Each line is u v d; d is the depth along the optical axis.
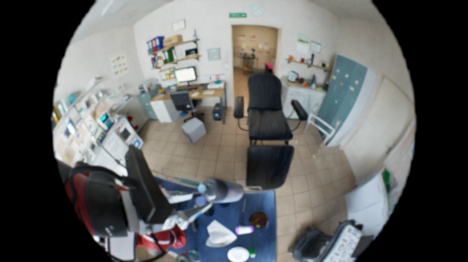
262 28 4.289
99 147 0.640
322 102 1.865
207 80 2.256
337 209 0.680
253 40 4.870
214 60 1.939
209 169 1.530
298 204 0.994
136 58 1.612
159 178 0.682
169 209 0.062
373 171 0.455
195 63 1.978
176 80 2.047
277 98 1.473
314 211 0.833
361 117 0.948
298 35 1.370
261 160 1.082
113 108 1.189
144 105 2.132
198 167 1.550
